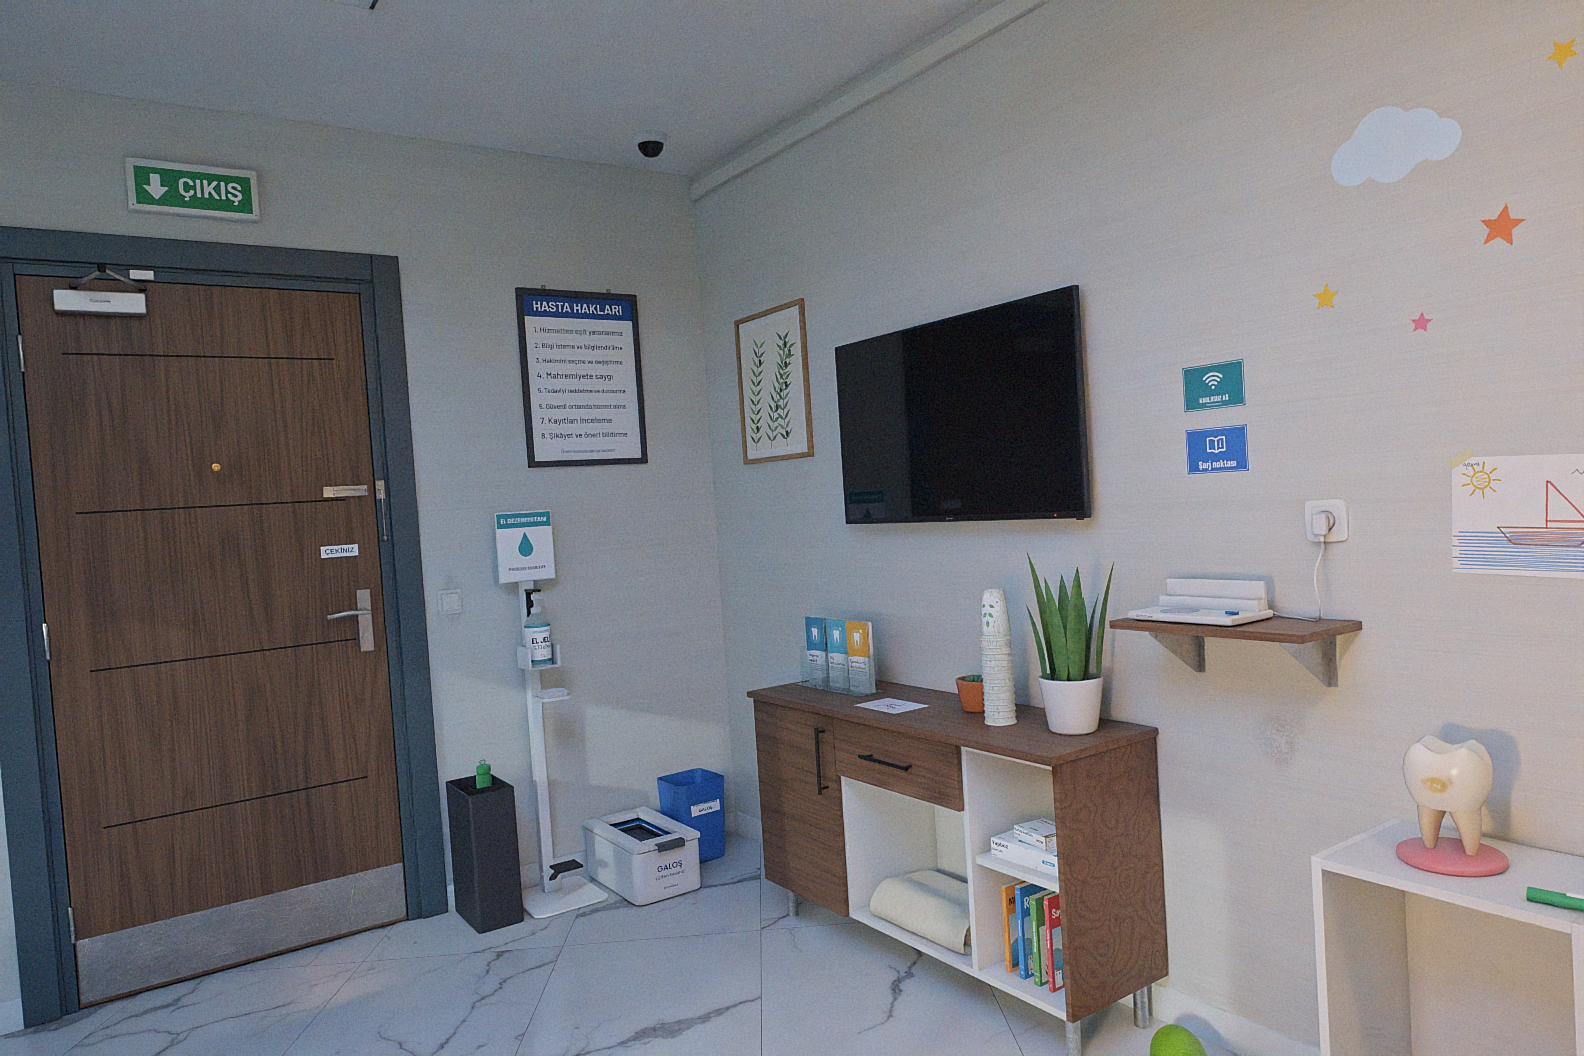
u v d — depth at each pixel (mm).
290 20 2619
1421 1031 1990
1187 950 2441
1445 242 1879
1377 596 2023
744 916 3293
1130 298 2441
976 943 2520
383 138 3410
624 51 2920
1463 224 1852
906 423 3034
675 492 4009
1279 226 2131
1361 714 2065
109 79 2886
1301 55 2069
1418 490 1947
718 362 4005
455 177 3542
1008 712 2568
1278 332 2149
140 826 3011
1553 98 1728
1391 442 1981
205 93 3018
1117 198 2450
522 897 3549
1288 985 2236
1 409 2822
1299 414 2125
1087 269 2537
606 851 3589
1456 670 1915
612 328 3856
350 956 3182
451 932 3317
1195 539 2345
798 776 3074
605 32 2797
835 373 3400
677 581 4010
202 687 3103
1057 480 2582
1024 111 2664
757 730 3247
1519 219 1780
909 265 3066
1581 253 1712
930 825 3103
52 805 2893
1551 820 1807
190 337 3094
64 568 2915
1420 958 1982
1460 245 1859
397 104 3187
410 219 3456
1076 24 2511
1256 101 2152
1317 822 2156
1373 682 2041
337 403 3323
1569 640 1765
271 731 3207
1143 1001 2469
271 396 3215
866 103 3160
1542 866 1731
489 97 3179
